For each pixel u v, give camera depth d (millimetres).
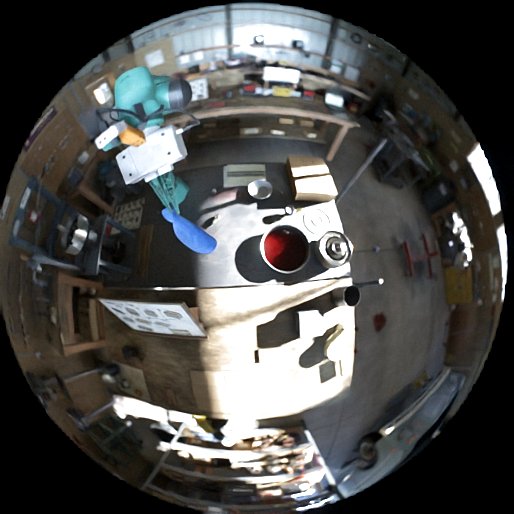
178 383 615
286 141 2075
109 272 734
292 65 1715
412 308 1496
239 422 1212
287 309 714
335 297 679
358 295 623
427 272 1618
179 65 1462
